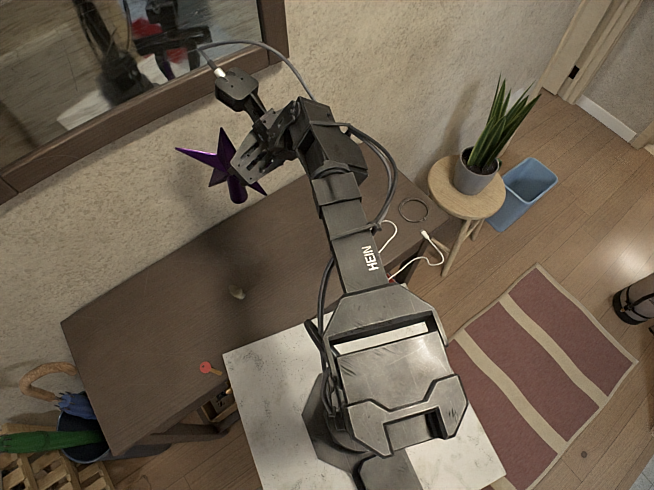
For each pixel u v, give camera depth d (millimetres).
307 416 657
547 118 2226
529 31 1155
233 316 776
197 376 716
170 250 862
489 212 1315
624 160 2069
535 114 2241
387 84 909
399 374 276
